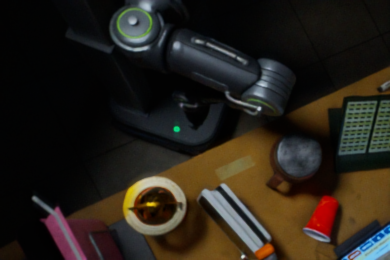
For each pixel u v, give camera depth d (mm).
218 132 1636
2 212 1519
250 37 1919
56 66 1647
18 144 1567
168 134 1508
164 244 963
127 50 686
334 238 1094
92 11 790
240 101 753
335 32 2062
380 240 1081
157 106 1511
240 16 1919
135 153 1690
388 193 1163
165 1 704
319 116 1132
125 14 680
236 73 715
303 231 1053
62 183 1593
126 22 677
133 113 1482
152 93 1473
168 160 1726
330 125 1121
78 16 821
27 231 604
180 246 973
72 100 1647
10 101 1580
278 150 905
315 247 1074
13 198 1536
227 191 913
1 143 1550
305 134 924
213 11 1882
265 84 723
